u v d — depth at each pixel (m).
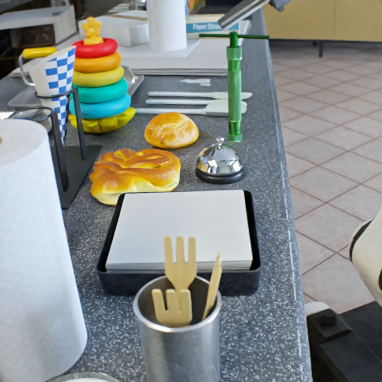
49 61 0.798
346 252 2.118
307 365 0.489
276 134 1.002
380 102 3.815
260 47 1.691
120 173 0.777
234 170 0.817
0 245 0.391
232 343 0.515
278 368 0.481
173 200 0.692
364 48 5.484
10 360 0.448
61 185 0.832
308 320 1.478
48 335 0.453
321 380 1.399
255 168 0.870
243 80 1.341
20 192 0.386
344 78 4.407
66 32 2.957
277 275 0.611
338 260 2.072
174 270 0.449
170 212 0.665
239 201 0.682
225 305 0.568
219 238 0.607
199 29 1.739
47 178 0.416
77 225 0.730
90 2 6.478
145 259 0.574
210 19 1.718
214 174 0.815
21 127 0.439
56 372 0.475
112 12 2.589
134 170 0.779
